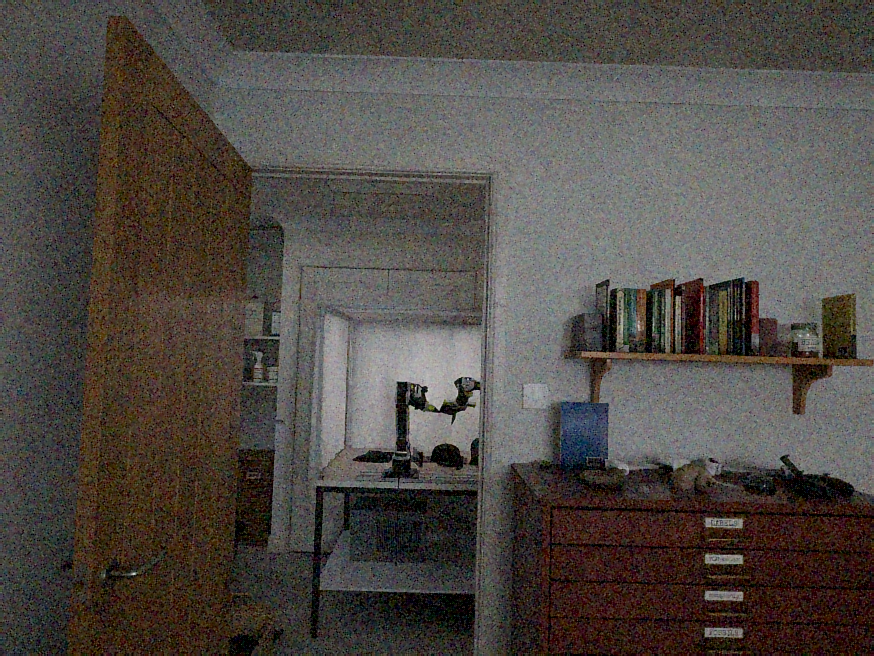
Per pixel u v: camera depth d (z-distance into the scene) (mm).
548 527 1377
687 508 1368
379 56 1829
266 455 4152
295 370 3912
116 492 1069
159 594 1274
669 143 1914
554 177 1903
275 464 3886
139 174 1118
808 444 1864
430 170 1887
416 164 1882
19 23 1007
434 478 2750
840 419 1870
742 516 1384
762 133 1919
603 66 1836
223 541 1718
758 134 1919
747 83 1879
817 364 1670
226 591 1758
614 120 1916
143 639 1202
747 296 1727
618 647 1363
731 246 1897
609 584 1371
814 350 1722
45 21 1074
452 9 1576
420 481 2746
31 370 1065
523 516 1642
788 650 1368
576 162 1906
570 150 1908
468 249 3982
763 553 1379
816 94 1900
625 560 1375
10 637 1031
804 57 1764
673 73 1856
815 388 1874
